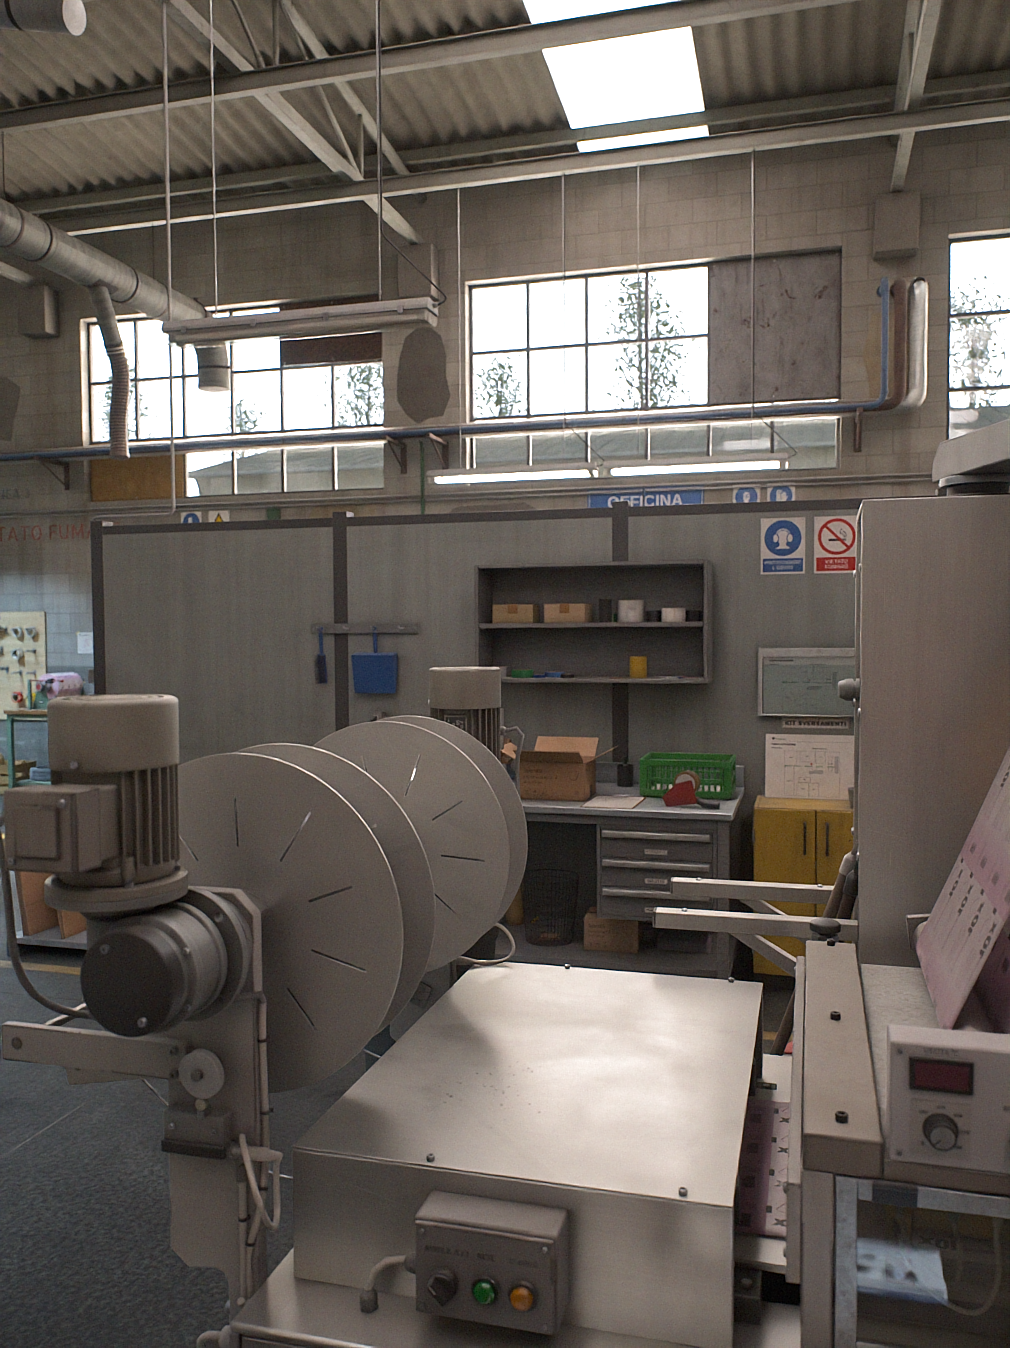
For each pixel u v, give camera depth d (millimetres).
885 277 8458
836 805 4866
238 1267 1214
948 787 1778
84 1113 3670
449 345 9818
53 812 1004
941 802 1782
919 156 8681
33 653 11153
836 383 9015
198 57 8145
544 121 8855
